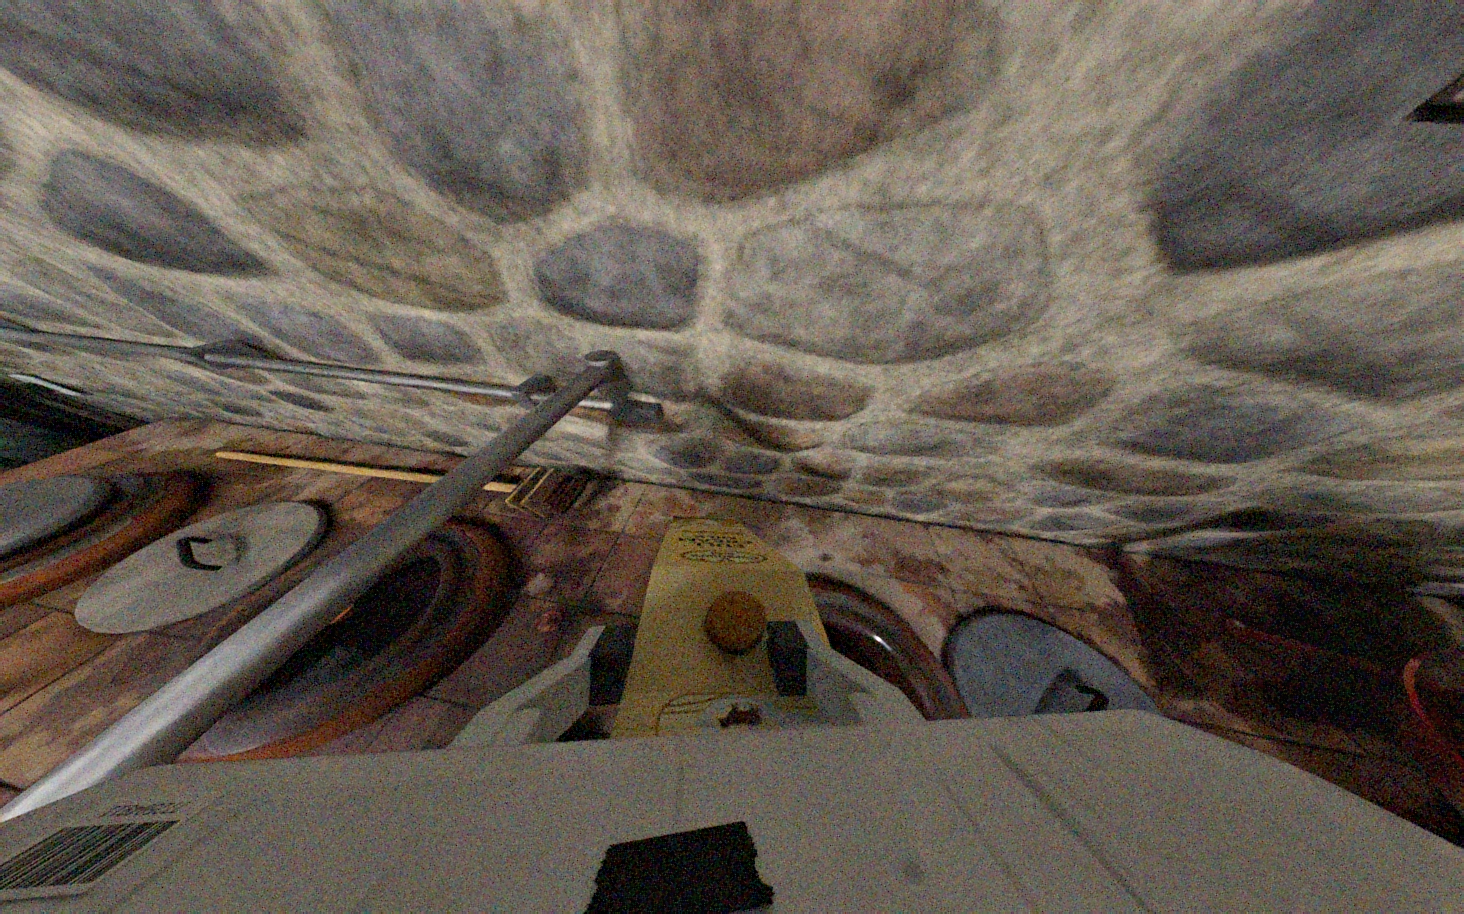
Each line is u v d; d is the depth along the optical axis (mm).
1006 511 598
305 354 523
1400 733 323
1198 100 161
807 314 293
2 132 279
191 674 112
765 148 200
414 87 200
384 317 405
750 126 191
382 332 432
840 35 156
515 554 594
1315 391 289
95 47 208
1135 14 145
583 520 662
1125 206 201
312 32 194
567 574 567
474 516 659
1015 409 355
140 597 491
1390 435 320
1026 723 54
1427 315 219
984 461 474
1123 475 432
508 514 669
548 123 207
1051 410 351
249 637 122
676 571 125
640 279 290
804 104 179
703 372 406
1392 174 166
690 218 250
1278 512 460
